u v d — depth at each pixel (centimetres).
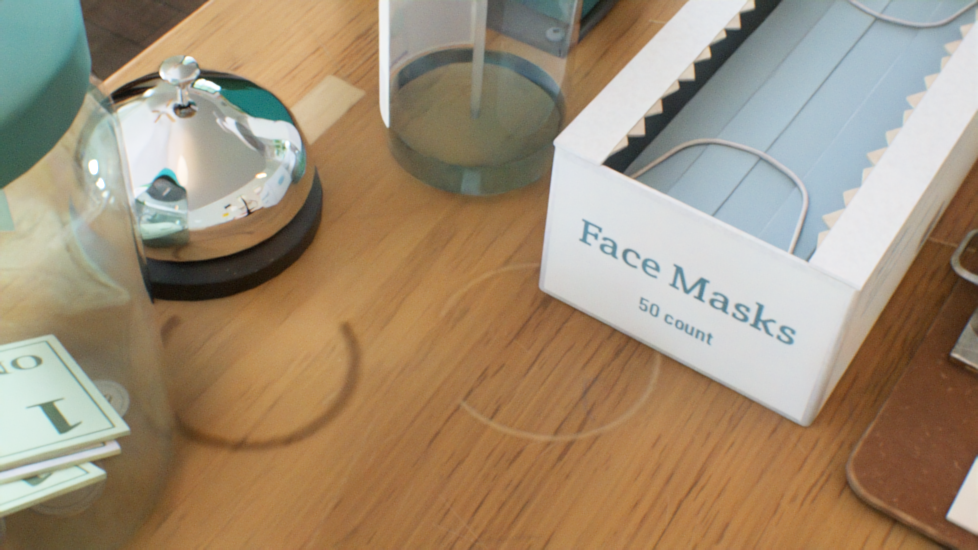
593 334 45.5
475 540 40.0
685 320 43.3
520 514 40.6
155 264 45.0
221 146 44.2
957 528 40.4
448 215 48.9
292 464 41.4
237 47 54.6
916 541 40.7
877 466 41.7
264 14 56.2
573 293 45.7
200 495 40.5
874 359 45.4
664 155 43.4
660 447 42.5
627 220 42.0
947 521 40.5
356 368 44.0
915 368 44.5
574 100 53.5
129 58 169.7
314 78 53.6
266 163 44.7
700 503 41.2
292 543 39.6
